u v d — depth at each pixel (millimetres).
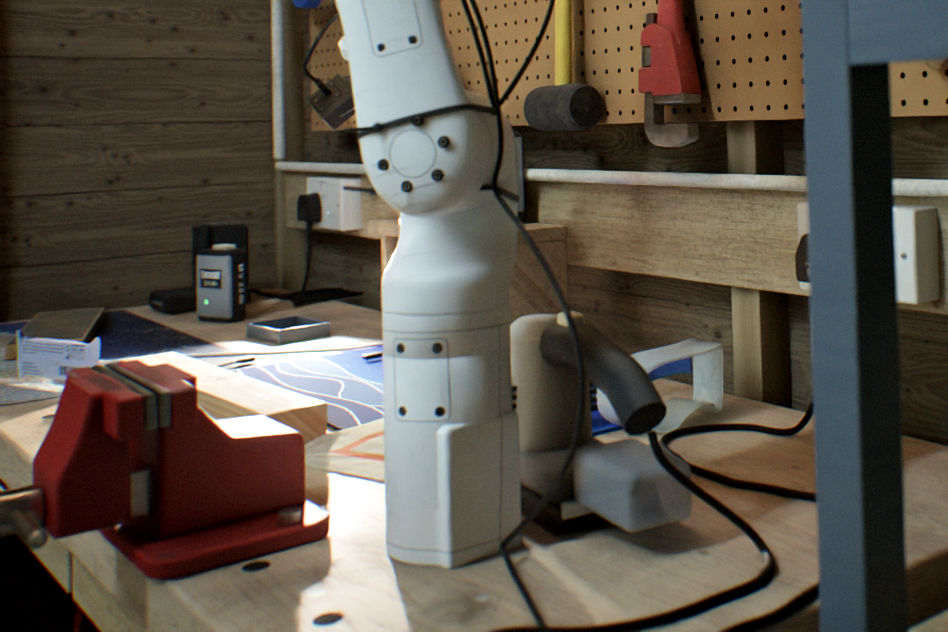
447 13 1710
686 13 1302
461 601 740
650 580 765
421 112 798
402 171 799
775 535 841
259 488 872
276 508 881
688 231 1316
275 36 2188
